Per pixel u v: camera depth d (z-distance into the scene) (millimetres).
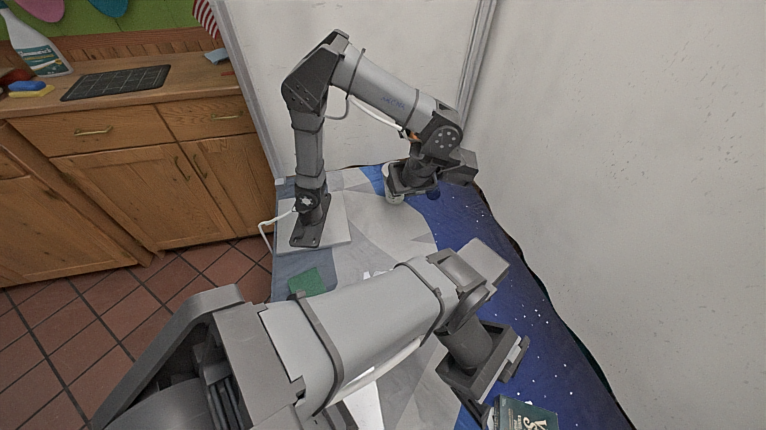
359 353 165
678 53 332
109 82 967
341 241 700
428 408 477
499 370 340
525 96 595
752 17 270
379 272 598
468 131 843
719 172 309
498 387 497
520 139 626
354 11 612
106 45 1102
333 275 652
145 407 145
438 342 549
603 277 466
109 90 924
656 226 378
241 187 1267
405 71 728
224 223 1402
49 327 1280
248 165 1190
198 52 1167
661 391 407
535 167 585
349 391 195
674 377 389
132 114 943
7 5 879
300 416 139
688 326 370
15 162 960
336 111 767
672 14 336
